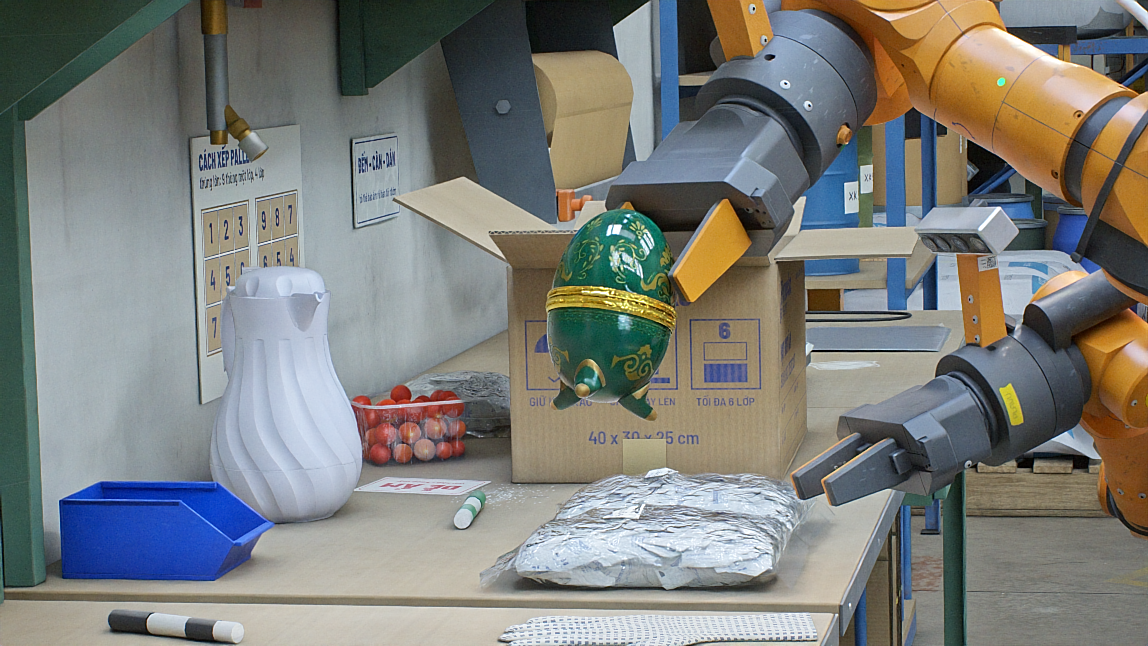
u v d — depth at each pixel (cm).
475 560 263.3
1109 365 198.2
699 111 164.5
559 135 415.9
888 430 193.4
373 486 307.3
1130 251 152.9
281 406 283.1
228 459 284.3
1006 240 193.7
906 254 297.7
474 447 335.1
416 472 317.1
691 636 225.7
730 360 301.6
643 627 228.7
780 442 302.2
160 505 256.8
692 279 153.1
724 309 301.1
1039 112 155.0
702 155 158.7
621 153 474.3
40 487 257.2
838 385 384.1
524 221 335.5
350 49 367.9
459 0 365.5
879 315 474.6
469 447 335.2
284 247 343.5
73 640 232.6
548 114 410.6
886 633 510.1
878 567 507.4
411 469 319.4
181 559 257.0
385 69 368.5
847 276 626.2
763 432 302.0
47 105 251.6
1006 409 194.5
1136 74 1112.4
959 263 198.7
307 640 230.3
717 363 301.9
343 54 368.2
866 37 164.8
